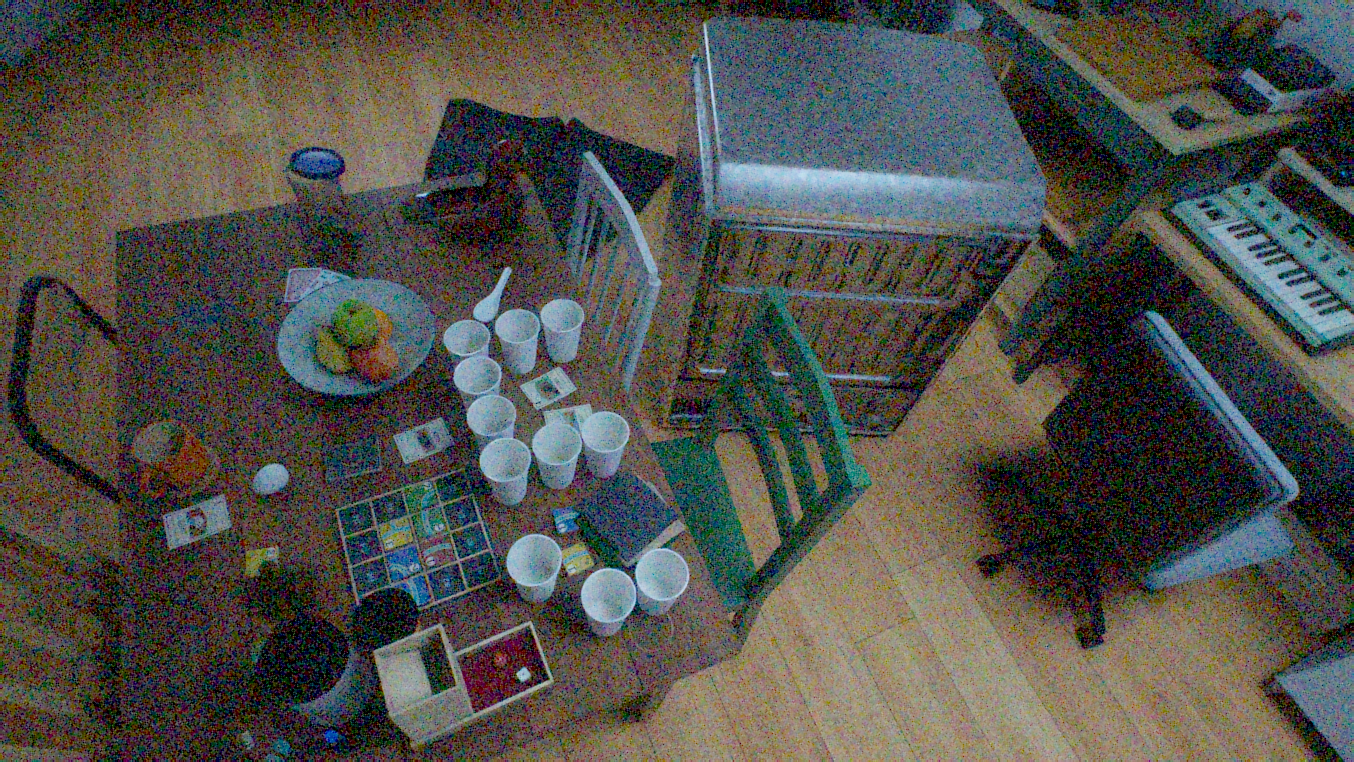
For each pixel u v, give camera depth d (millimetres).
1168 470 1445
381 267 1480
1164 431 1437
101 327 1417
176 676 1006
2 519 1002
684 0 3693
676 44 3472
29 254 2294
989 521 2167
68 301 1330
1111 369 1539
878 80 1690
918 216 1523
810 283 1686
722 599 1460
